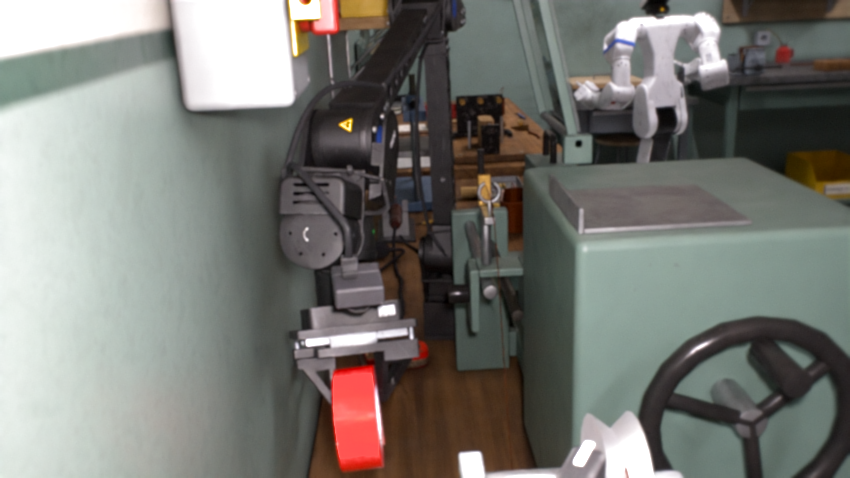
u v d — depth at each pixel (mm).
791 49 4699
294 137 653
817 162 4711
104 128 361
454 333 1281
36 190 291
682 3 4660
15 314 271
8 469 261
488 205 829
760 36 4689
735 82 4074
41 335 289
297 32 494
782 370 501
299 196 613
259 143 750
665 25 3754
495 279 1135
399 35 891
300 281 981
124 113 388
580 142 813
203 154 538
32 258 286
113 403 355
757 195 674
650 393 557
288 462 819
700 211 621
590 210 638
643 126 3840
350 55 2262
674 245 576
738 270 584
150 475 398
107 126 365
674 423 622
